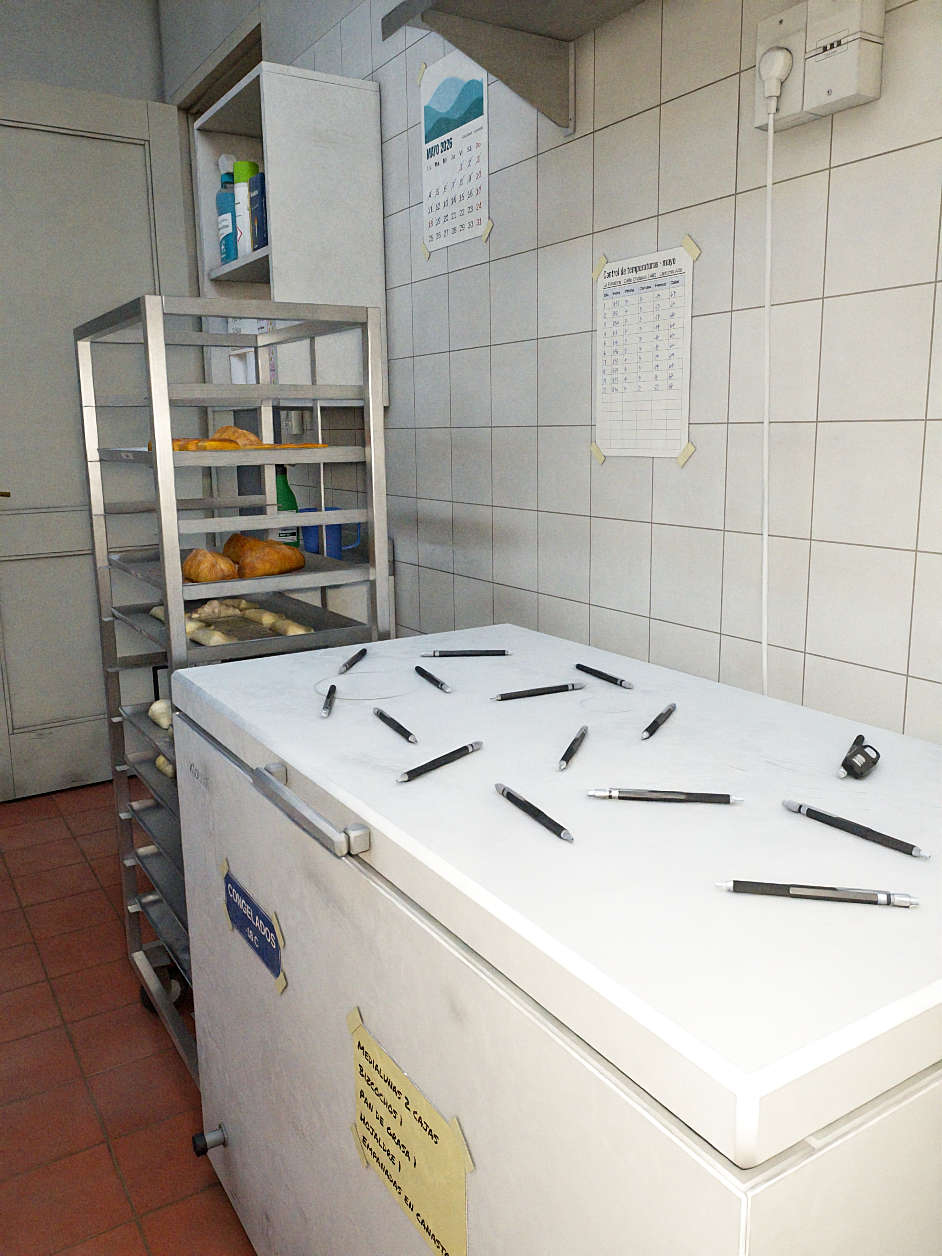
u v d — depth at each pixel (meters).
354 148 2.069
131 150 3.165
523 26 1.487
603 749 1.045
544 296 1.682
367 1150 0.970
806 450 1.258
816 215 1.206
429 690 1.292
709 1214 0.546
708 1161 0.549
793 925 0.673
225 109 2.176
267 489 2.022
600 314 1.562
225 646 1.534
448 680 1.341
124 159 3.157
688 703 1.212
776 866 0.763
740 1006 0.581
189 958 1.610
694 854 0.787
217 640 1.588
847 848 0.793
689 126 1.363
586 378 1.612
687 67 1.354
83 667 3.323
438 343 1.996
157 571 1.763
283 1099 1.192
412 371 2.099
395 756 1.034
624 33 1.449
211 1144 1.437
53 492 3.188
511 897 0.720
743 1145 0.521
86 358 1.801
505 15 1.446
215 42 2.865
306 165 2.021
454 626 2.070
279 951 1.134
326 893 0.991
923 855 0.768
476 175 1.811
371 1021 0.929
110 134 3.113
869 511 1.189
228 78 2.949
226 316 1.435
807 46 1.142
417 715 1.180
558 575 1.739
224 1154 1.473
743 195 1.297
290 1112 1.174
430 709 1.204
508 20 1.464
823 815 0.841
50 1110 1.768
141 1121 1.737
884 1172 0.591
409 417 2.133
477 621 1.989
